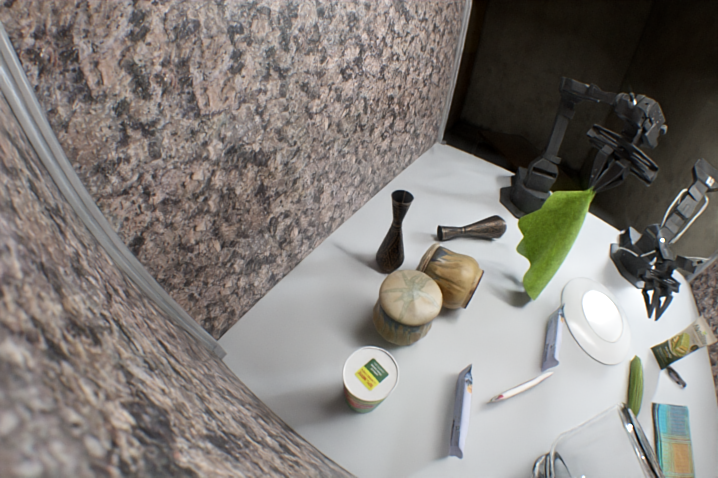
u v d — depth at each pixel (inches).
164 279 11.60
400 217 18.86
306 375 16.63
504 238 27.07
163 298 11.20
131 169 7.93
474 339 18.99
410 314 15.13
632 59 63.22
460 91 114.09
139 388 3.16
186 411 4.17
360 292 21.62
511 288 22.48
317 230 23.44
